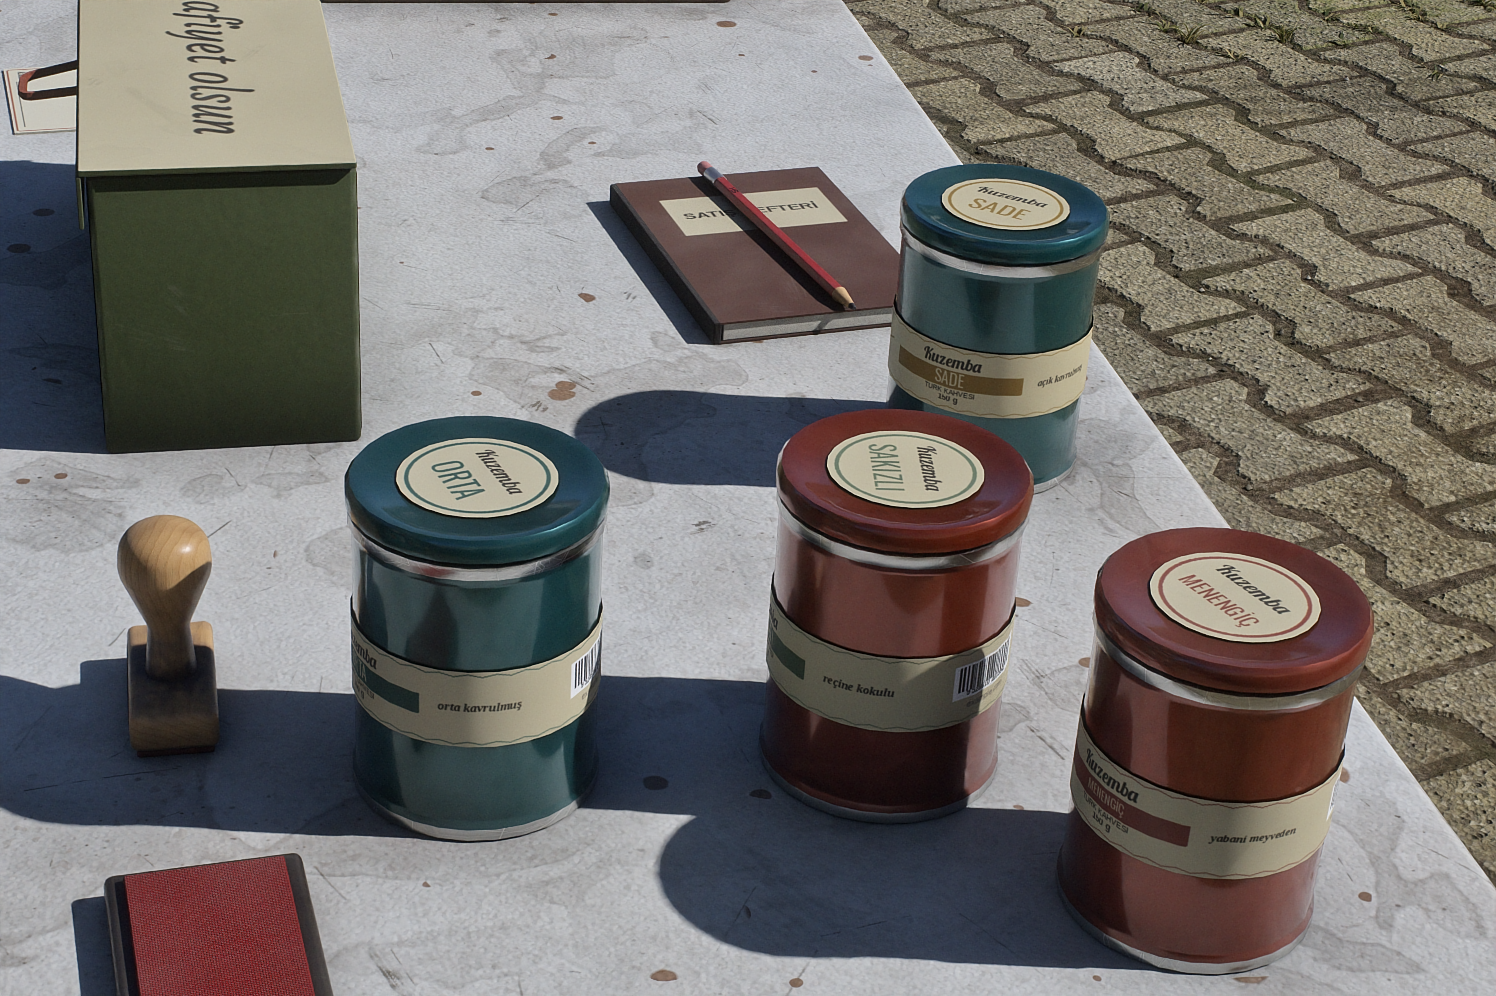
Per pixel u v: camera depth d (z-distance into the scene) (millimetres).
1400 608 2524
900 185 1358
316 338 1058
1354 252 3271
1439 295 3171
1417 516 2686
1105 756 800
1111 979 810
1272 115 3676
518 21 1545
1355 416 2876
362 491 819
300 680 929
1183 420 2848
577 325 1193
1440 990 815
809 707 863
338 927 812
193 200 1017
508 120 1407
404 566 806
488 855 847
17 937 799
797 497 834
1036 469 1073
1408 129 3658
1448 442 2841
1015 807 886
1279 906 810
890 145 1406
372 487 824
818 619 846
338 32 1512
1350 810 896
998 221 1035
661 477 1073
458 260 1247
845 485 841
